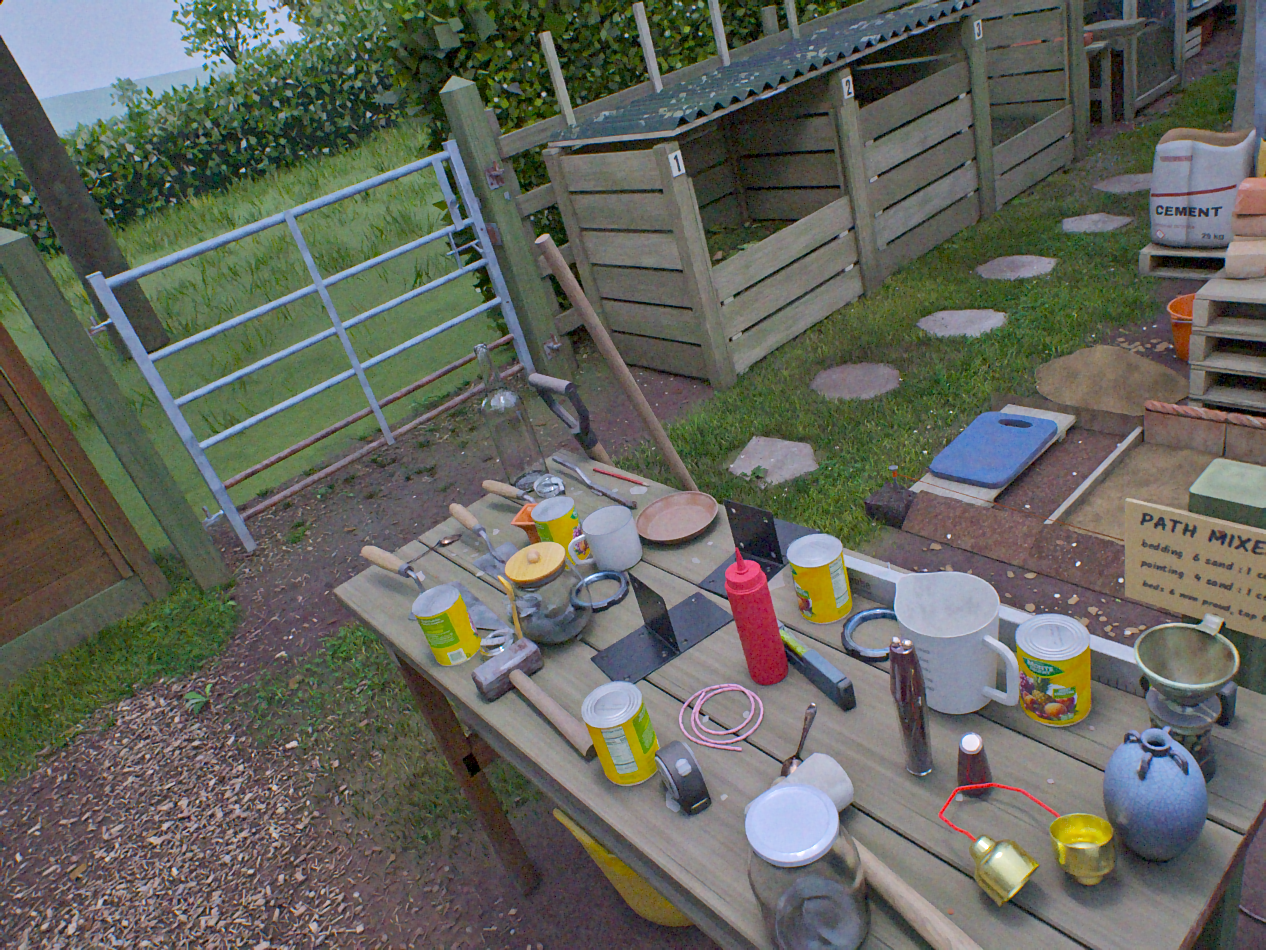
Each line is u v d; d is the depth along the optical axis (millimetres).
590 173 3829
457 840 2105
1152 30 5929
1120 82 5849
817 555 1214
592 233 4043
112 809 2525
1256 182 2568
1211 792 881
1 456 3096
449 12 3966
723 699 1169
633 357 4312
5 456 3104
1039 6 5183
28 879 2363
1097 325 3474
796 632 1244
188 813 2414
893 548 2630
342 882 2087
